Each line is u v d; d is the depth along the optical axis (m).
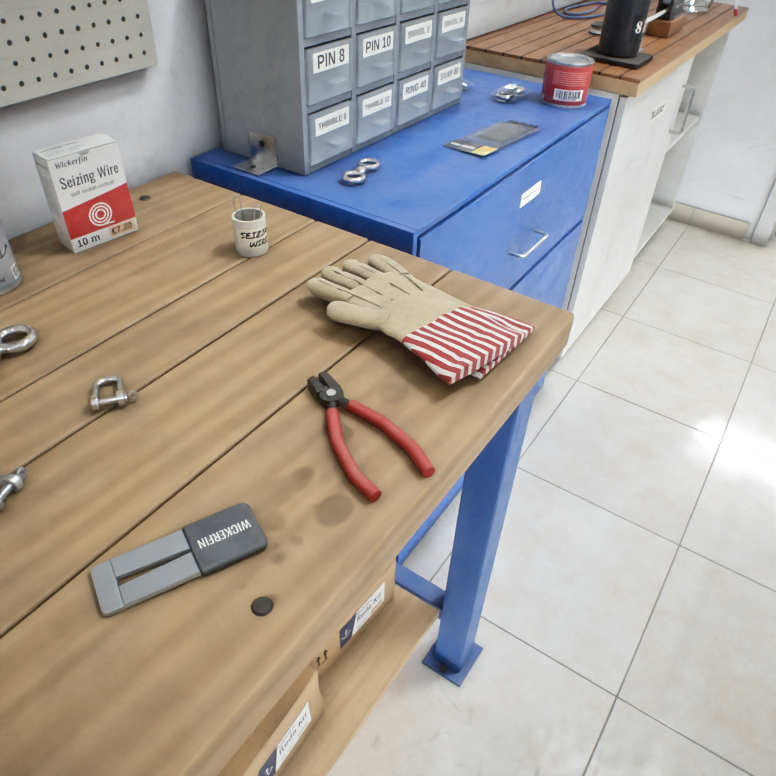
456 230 1.011
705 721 1.234
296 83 0.957
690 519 1.617
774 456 1.794
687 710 1.250
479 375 0.666
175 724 0.406
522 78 1.579
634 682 1.292
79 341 0.710
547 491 1.675
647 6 1.462
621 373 2.059
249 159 1.089
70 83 0.860
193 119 1.086
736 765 1.172
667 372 2.071
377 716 1.229
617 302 2.381
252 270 0.836
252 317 0.756
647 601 1.435
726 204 2.778
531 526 1.587
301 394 0.654
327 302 0.784
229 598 0.477
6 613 0.460
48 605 0.466
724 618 1.406
